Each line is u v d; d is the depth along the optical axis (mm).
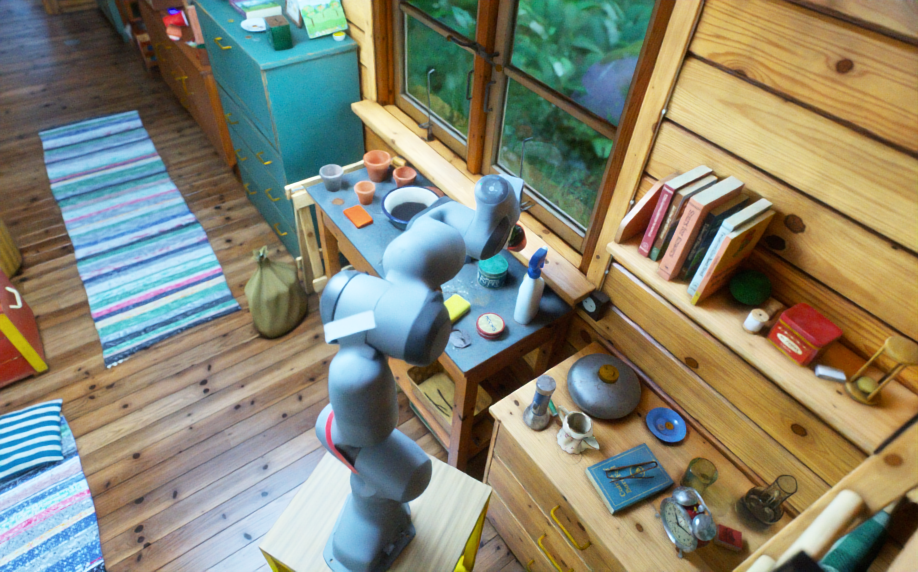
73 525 1906
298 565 1214
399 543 1247
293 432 2191
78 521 1916
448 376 2111
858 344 1027
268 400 2287
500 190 1120
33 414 2108
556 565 1501
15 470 1977
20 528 1892
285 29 2020
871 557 935
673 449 1427
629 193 1318
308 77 2120
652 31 1118
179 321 2550
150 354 2421
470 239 1151
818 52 892
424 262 856
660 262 1185
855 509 719
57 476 2022
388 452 996
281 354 2452
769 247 1094
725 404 1353
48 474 2026
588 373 1493
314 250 2340
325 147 2364
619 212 1369
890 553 1147
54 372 2335
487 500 1349
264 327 2425
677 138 1166
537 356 1859
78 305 2596
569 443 1390
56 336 2466
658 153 1220
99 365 2369
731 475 1385
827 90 903
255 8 2254
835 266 1004
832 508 722
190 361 2404
